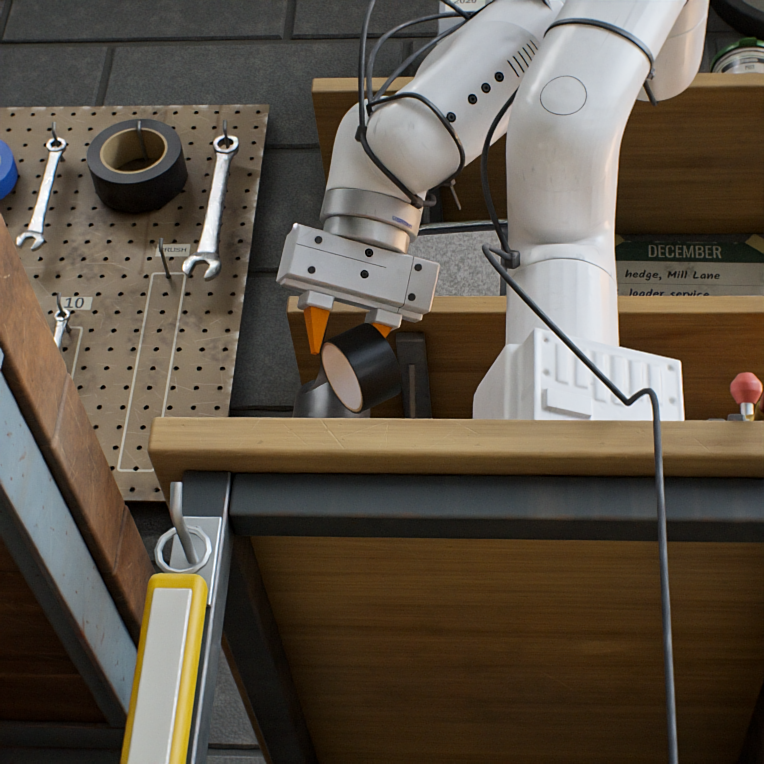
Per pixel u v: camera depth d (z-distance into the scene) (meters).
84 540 1.175
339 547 1.070
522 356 1.031
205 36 2.130
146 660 0.872
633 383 1.021
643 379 1.026
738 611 1.118
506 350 1.038
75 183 1.959
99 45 2.141
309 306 1.203
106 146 1.924
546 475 0.976
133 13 2.165
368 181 1.198
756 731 1.243
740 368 1.572
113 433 1.742
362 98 1.187
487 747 1.362
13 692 1.429
